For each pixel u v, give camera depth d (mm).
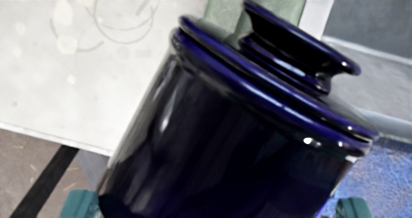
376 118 422
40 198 941
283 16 352
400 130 425
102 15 402
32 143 1427
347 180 406
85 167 1203
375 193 409
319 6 393
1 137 1424
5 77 421
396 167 401
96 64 416
